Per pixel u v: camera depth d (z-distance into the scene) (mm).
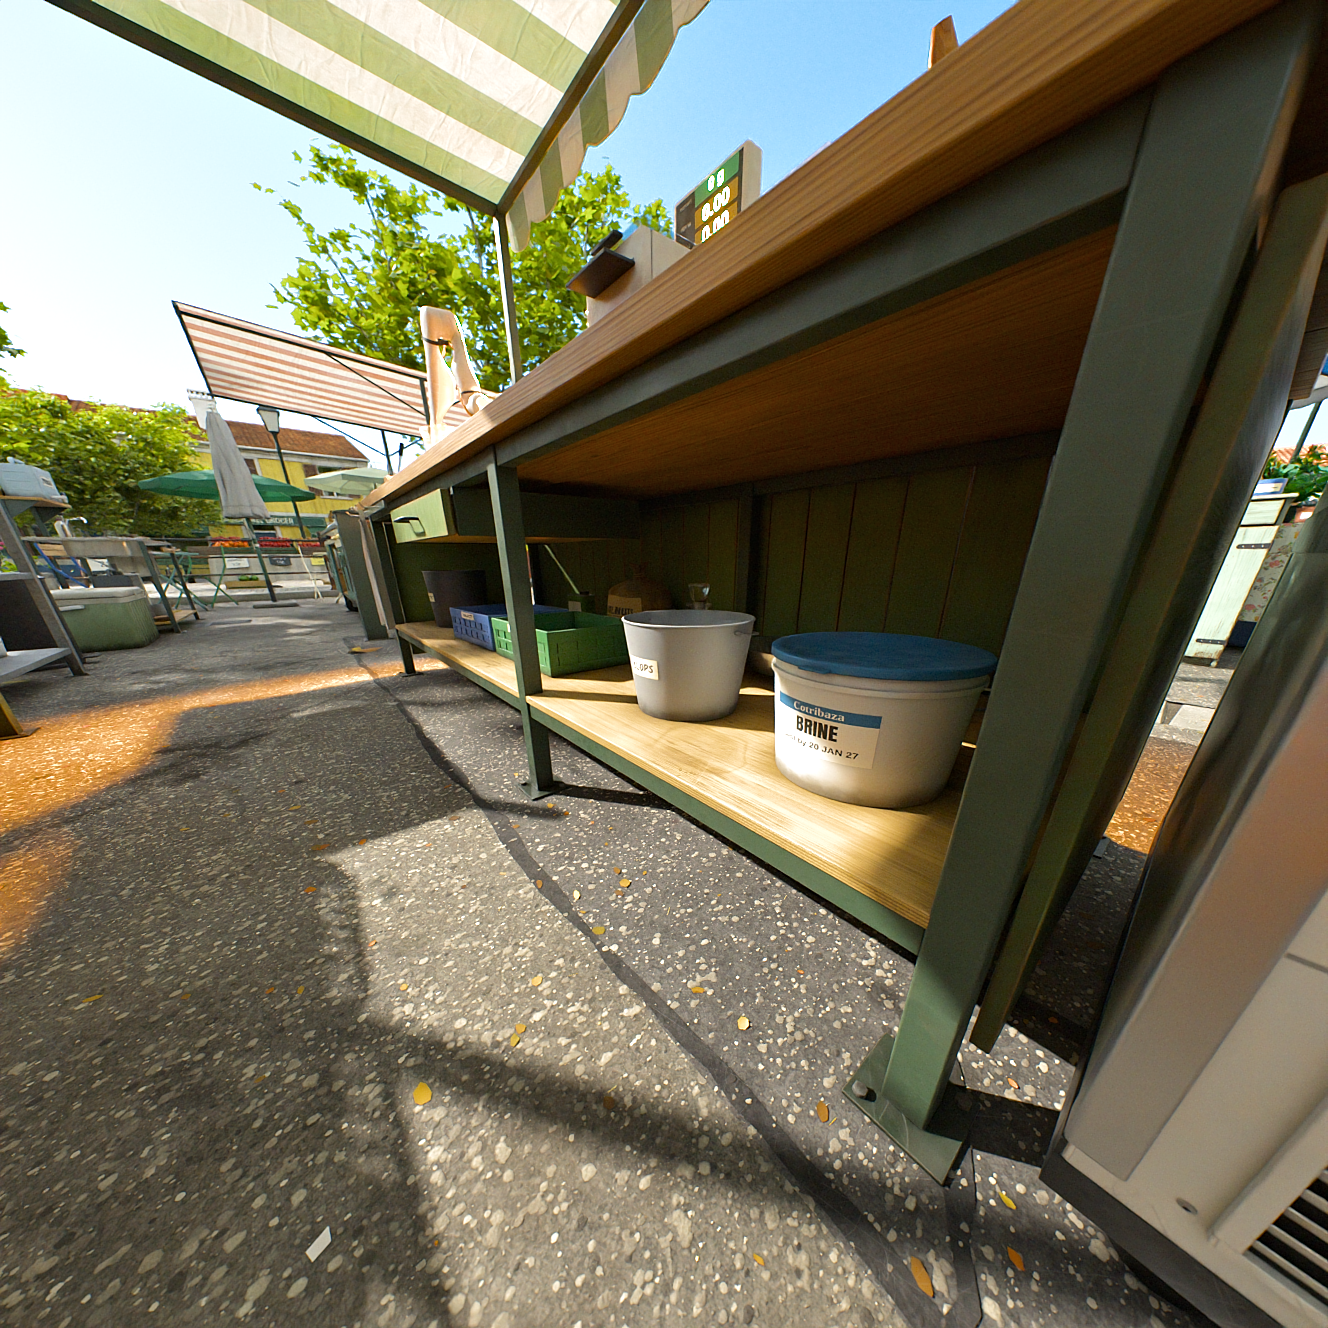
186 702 1697
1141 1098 262
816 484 1030
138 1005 535
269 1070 465
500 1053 478
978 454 789
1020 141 214
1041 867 326
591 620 1364
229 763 1177
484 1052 480
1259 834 203
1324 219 190
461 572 1780
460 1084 451
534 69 1343
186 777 1103
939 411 616
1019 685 268
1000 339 411
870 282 282
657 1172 384
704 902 685
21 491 2845
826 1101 433
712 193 755
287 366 3140
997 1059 467
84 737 1365
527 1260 337
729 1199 368
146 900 702
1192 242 186
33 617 2182
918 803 500
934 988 361
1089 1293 319
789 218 277
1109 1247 340
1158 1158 263
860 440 766
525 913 667
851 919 649
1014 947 353
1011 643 266
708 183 755
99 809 963
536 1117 423
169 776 1109
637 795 995
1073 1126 295
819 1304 316
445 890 716
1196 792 431
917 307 356
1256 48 165
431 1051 481
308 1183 380
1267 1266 236
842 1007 523
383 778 1086
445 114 1477
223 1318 313
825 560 1103
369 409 3929
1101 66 181
